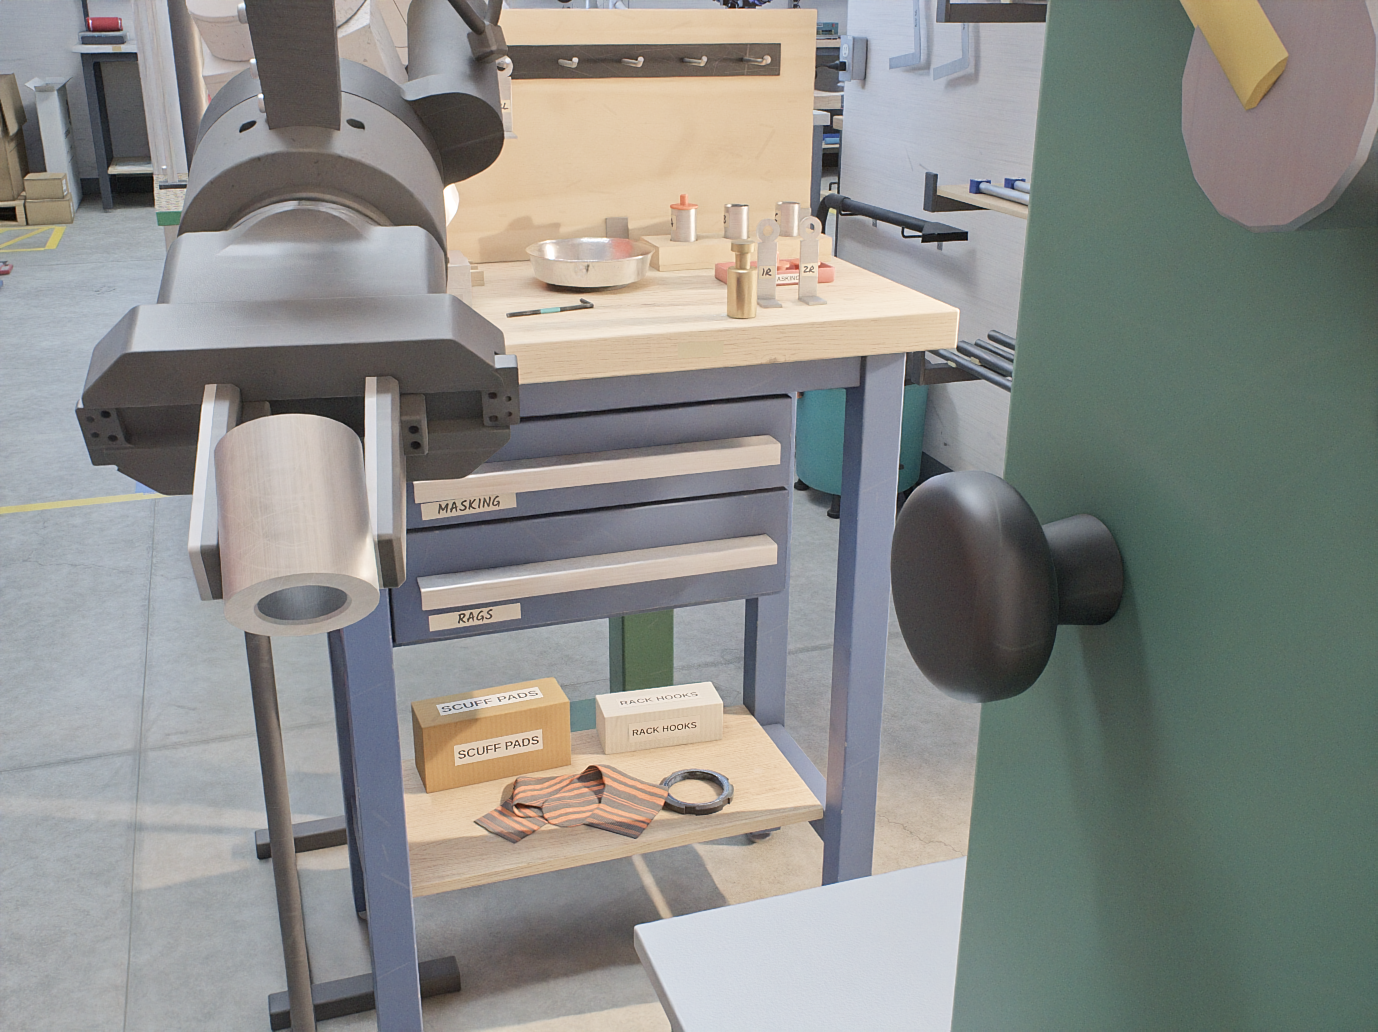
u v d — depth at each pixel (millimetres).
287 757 2325
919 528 165
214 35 496
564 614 1527
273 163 429
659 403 1473
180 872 2023
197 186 436
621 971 1825
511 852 1689
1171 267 151
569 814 1758
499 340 412
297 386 394
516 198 1707
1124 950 175
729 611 2877
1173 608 158
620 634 2241
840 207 3623
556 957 1851
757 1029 269
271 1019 1708
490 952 1860
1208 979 159
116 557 3128
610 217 1752
